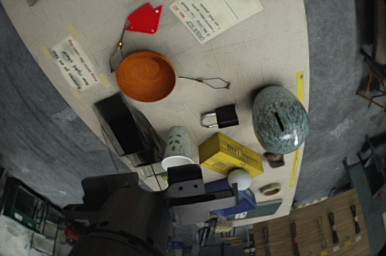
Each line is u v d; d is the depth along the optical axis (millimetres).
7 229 2534
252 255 3068
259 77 454
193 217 184
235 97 498
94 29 362
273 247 2118
